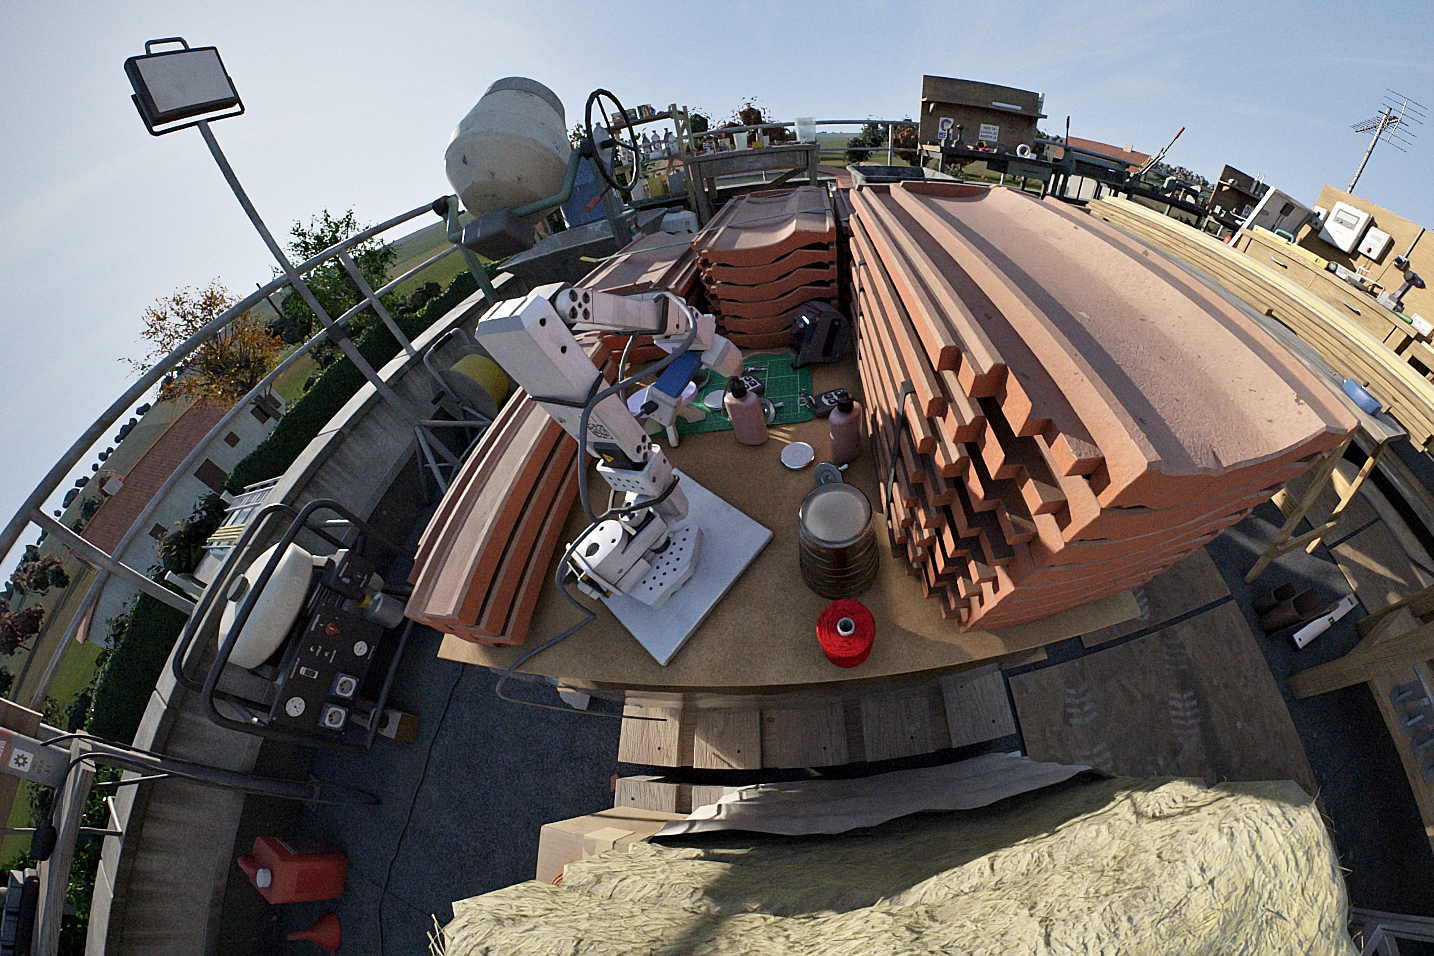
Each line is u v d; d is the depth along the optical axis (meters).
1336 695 0.520
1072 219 0.269
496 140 0.701
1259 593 0.789
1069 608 0.277
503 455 0.286
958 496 0.199
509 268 1.230
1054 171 2.444
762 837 0.291
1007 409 0.134
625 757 0.509
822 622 0.238
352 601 0.521
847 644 0.228
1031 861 0.159
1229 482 0.116
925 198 0.339
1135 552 0.176
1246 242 1.506
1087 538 0.136
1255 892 0.064
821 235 0.450
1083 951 0.073
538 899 0.104
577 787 0.543
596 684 0.421
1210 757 0.527
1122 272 0.198
